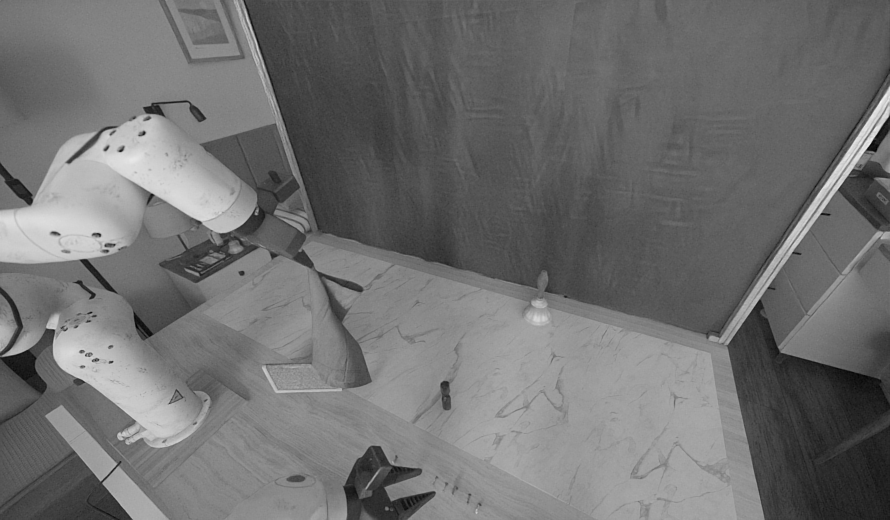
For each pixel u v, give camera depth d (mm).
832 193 560
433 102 848
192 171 350
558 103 708
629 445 621
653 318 876
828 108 528
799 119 549
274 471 628
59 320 561
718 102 581
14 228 291
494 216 949
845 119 525
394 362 822
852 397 1459
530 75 702
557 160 774
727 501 542
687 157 645
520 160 817
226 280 1804
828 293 1341
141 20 1540
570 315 912
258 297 1073
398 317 953
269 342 905
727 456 597
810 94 529
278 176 471
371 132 996
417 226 1117
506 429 664
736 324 757
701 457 597
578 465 599
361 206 1194
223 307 1043
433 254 1153
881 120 492
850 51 487
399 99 888
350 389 766
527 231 921
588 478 581
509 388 740
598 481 576
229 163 1973
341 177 1167
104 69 1475
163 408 645
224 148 1928
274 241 452
